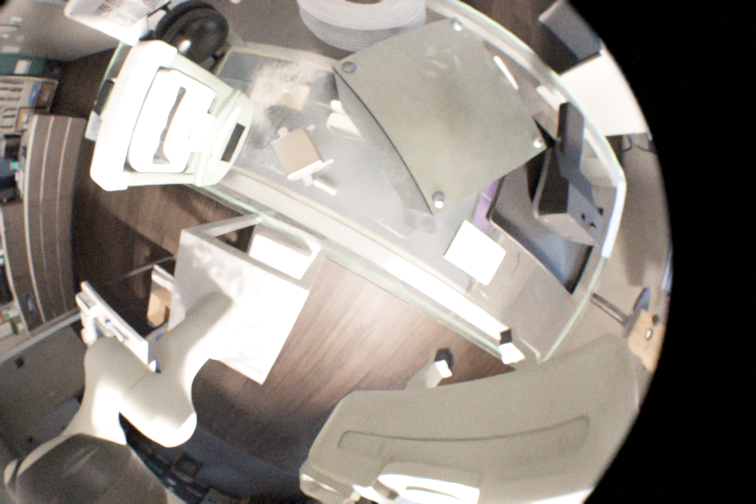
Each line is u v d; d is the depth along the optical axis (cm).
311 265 69.2
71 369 247.8
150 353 98.3
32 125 89.3
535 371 5.3
